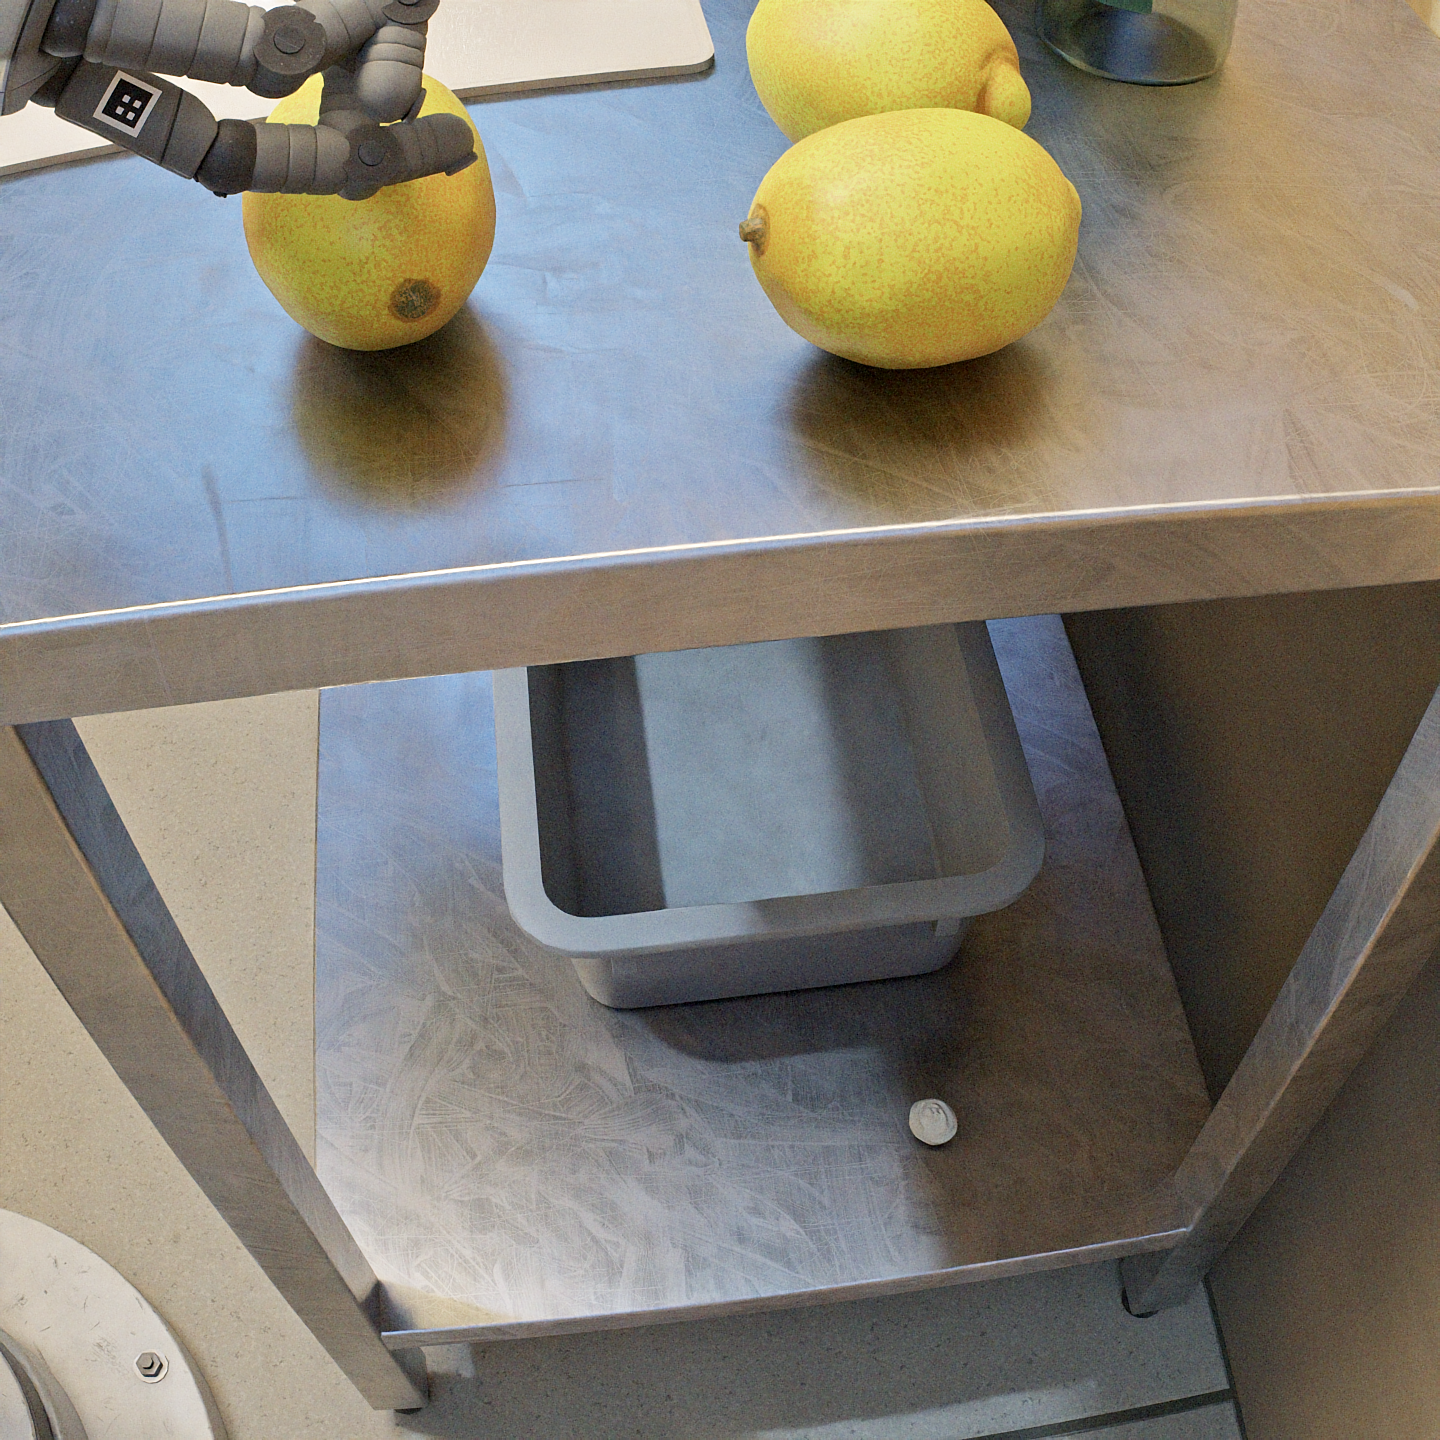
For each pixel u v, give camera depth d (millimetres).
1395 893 660
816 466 440
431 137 390
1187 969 1164
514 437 447
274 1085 1252
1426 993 787
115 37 319
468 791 1173
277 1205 758
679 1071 1044
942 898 956
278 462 443
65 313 487
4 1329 1076
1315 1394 953
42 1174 1200
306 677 439
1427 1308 794
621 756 1187
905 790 1169
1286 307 485
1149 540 438
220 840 1389
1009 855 974
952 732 1091
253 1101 711
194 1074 643
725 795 1166
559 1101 1032
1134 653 1216
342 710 1217
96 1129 1225
